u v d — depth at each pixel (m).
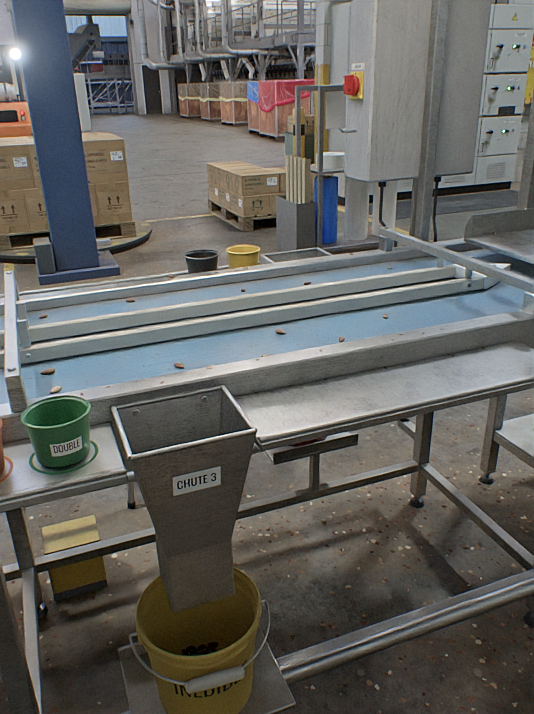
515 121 7.472
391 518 2.047
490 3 1.545
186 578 0.964
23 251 5.214
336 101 4.826
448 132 1.640
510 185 7.853
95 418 0.942
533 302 1.195
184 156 12.468
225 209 6.437
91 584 1.776
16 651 1.058
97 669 1.547
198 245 5.575
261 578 1.816
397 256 1.682
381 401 0.989
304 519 2.054
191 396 0.985
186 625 1.186
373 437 2.512
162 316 1.282
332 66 6.793
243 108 20.508
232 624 1.178
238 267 1.619
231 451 0.872
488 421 2.125
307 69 20.584
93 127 22.194
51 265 4.570
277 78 23.058
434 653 1.563
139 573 1.848
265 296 1.351
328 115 4.846
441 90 1.587
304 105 15.195
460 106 1.624
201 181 9.217
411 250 1.691
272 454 1.838
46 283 4.586
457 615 1.295
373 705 1.438
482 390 1.002
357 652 1.219
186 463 0.852
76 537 1.739
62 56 4.125
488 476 2.210
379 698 1.454
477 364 1.106
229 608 1.169
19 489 0.798
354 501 2.135
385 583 1.785
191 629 1.194
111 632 1.651
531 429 2.105
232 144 14.605
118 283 1.472
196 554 0.953
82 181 4.465
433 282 1.494
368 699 1.452
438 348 1.137
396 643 1.247
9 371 0.885
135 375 1.060
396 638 1.247
